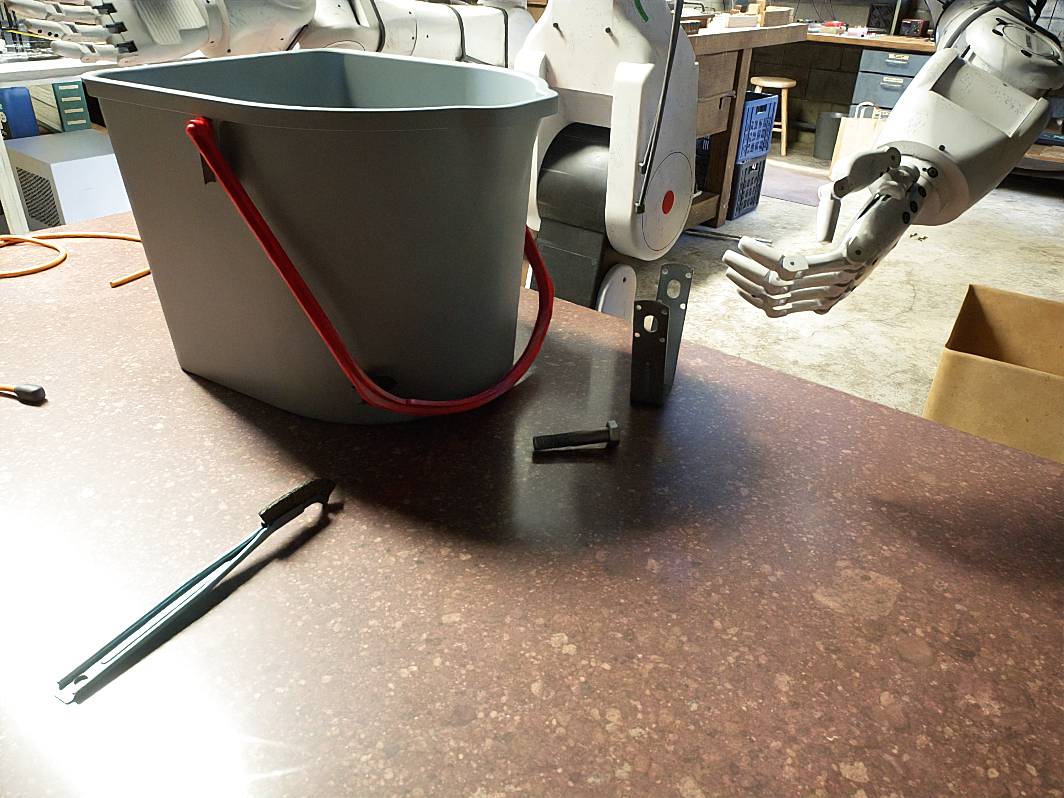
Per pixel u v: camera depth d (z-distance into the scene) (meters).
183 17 0.774
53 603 0.484
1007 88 0.577
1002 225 3.987
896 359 2.584
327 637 0.468
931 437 0.689
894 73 4.542
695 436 0.678
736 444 0.669
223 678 0.439
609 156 0.945
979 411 1.451
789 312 0.588
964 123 0.569
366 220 0.577
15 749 0.396
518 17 1.081
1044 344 1.710
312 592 0.500
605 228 0.996
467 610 0.491
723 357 0.814
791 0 5.334
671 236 1.048
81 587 0.496
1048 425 1.397
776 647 0.472
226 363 0.704
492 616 0.487
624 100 0.903
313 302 0.586
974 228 3.923
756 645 0.473
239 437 0.653
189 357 0.733
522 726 0.418
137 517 0.558
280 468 0.616
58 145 2.639
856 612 0.500
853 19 5.138
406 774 0.392
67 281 0.935
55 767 0.388
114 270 0.971
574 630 0.479
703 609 0.498
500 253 0.657
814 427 0.697
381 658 0.455
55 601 0.485
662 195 0.991
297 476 0.608
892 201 0.541
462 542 0.547
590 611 0.493
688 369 0.787
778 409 0.723
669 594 0.509
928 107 0.575
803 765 0.403
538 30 0.949
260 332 0.656
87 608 0.481
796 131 5.632
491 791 0.385
